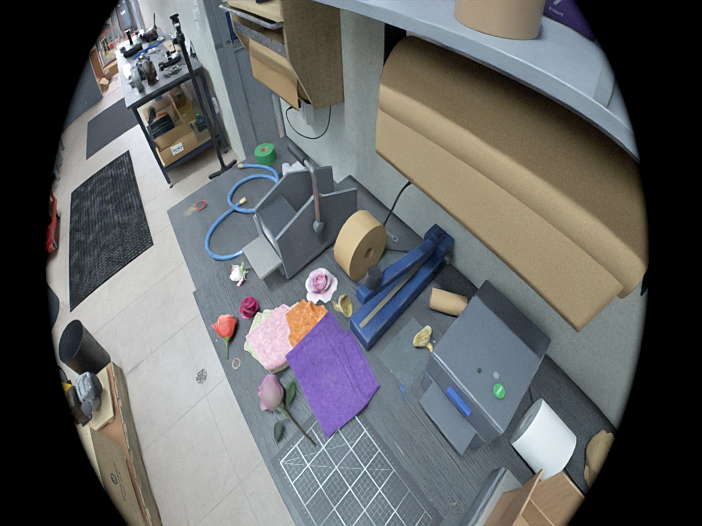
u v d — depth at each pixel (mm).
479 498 533
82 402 1260
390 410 684
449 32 292
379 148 562
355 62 878
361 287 647
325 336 733
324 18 801
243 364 765
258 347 734
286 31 744
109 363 1591
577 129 296
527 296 721
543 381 688
